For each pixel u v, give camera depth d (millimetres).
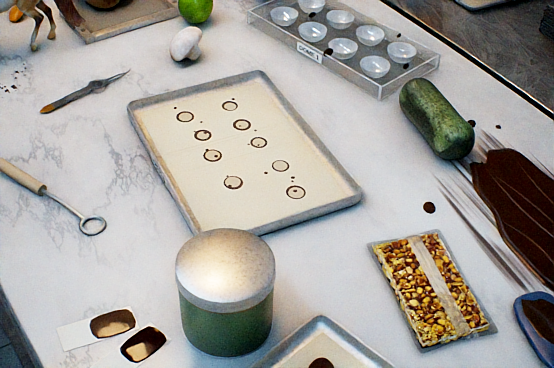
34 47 1117
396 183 924
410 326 762
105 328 744
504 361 729
